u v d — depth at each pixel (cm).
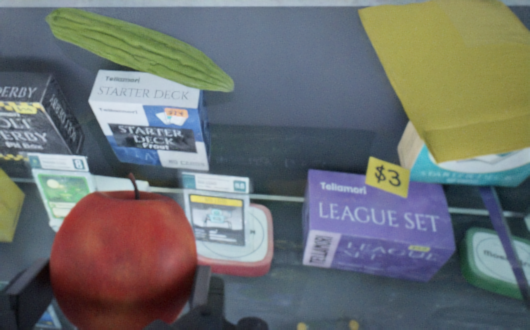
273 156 73.5
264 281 75.3
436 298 70.7
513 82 33.5
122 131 58.1
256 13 50.2
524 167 52.3
